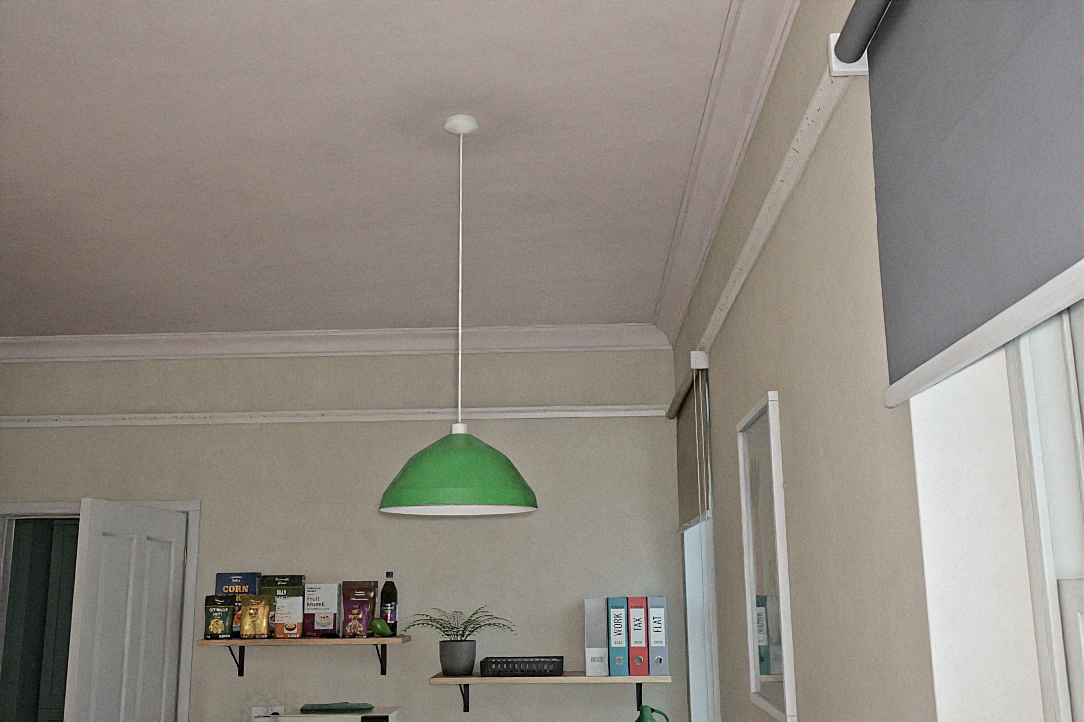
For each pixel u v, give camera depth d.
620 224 3.481
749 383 2.664
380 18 2.204
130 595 4.240
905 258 1.308
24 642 6.462
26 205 3.245
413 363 4.907
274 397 4.900
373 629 4.510
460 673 4.392
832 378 1.774
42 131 2.725
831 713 1.831
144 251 3.699
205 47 2.313
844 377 1.692
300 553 4.743
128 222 3.406
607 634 4.405
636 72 2.449
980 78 1.056
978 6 1.061
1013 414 1.334
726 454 3.125
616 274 4.041
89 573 3.909
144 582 4.376
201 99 2.558
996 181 1.018
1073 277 0.845
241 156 2.897
